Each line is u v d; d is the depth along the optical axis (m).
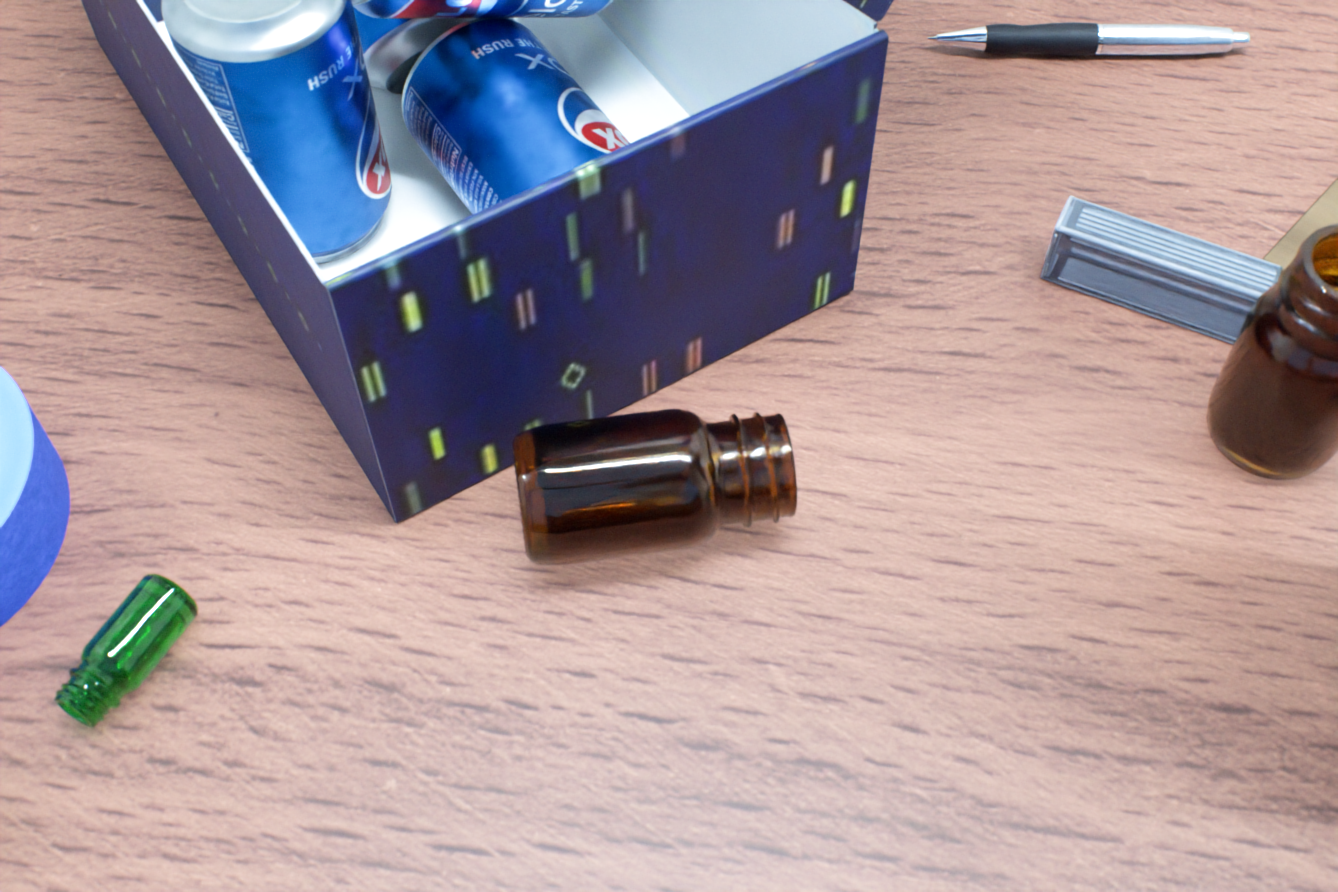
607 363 0.541
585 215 0.476
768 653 0.512
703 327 0.559
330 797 0.485
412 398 0.494
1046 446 0.558
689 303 0.543
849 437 0.561
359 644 0.516
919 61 0.674
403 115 0.609
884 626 0.517
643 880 0.469
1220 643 0.512
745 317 0.570
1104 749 0.492
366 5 0.559
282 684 0.508
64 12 0.699
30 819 0.482
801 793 0.484
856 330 0.589
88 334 0.593
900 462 0.555
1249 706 0.499
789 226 0.542
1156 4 0.694
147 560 0.535
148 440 0.564
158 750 0.495
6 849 0.477
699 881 0.469
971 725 0.497
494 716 0.500
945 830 0.477
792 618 0.519
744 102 0.479
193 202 0.631
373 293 0.448
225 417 0.570
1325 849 0.472
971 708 0.500
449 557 0.535
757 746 0.493
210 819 0.482
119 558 0.536
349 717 0.501
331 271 0.607
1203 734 0.494
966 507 0.544
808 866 0.471
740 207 0.518
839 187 0.542
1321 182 0.630
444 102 0.584
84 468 0.557
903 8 0.694
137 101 0.656
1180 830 0.476
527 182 0.555
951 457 0.556
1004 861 0.471
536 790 0.486
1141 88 0.663
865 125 0.523
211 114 0.481
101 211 0.629
